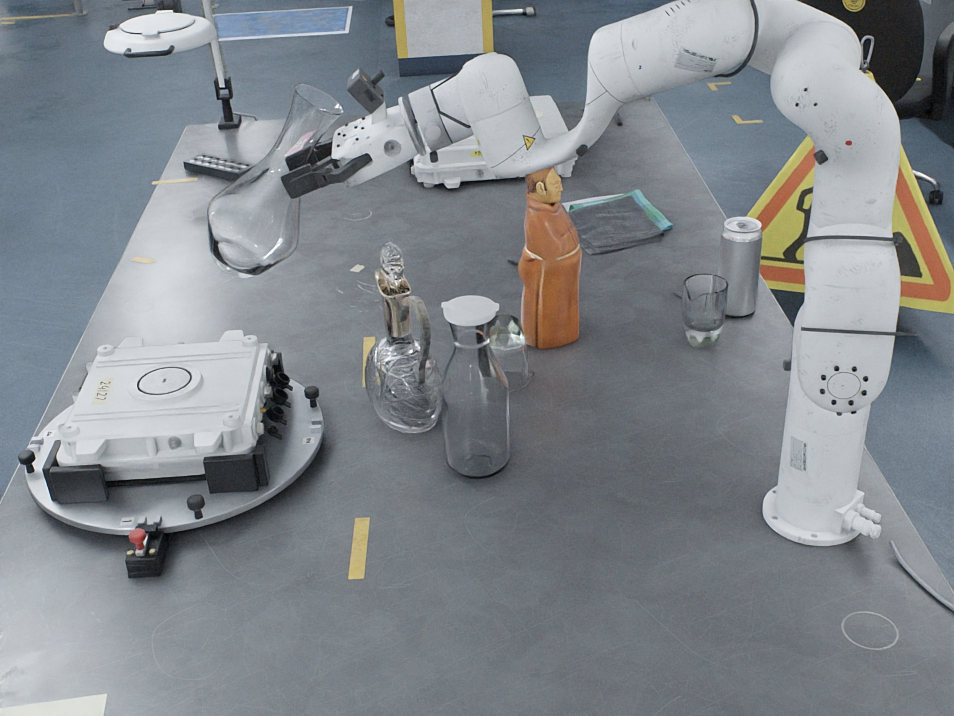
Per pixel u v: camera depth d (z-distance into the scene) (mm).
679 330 1885
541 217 1748
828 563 1380
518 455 1601
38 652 1310
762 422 1644
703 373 1766
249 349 1657
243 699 1234
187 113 5737
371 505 1518
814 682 1219
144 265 2195
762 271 3528
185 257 2218
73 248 4376
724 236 1852
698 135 5136
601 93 1223
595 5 7255
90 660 1295
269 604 1361
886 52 3885
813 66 1115
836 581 1352
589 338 1875
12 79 6403
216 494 1506
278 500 1536
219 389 1565
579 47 6446
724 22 1147
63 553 1460
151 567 1406
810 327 1204
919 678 1217
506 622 1318
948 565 2626
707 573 1374
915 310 3663
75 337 3760
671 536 1436
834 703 1193
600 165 2537
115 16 7578
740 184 4625
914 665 1233
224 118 2871
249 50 6703
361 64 6349
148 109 5822
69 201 4792
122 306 2050
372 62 6373
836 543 1405
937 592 1328
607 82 1213
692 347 1835
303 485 1563
